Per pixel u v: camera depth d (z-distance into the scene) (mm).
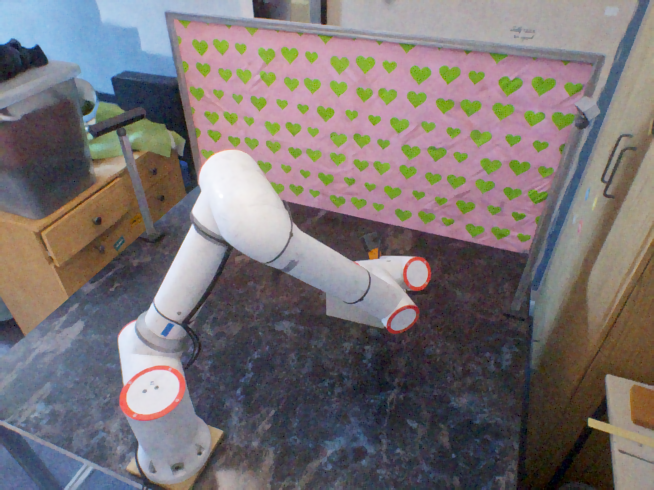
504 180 1405
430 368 1182
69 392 1132
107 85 2545
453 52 1247
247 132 1654
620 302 1161
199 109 1672
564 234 2021
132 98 2323
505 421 1068
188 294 899
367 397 1118
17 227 1647
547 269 2225
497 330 1277
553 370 1645
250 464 994
